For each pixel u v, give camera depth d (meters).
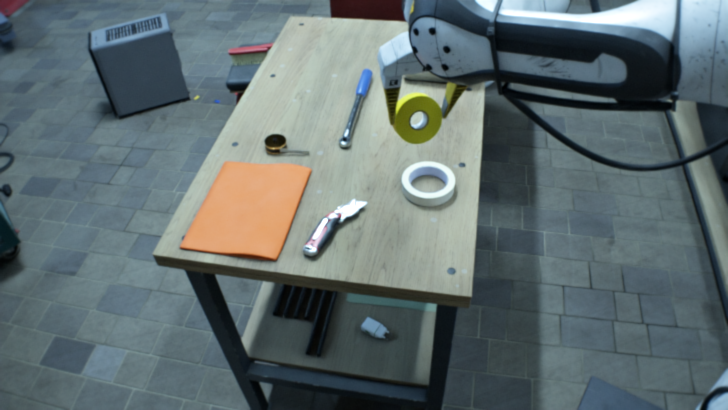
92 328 1.849
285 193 1.114
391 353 1.419
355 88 1.386
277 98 1.371
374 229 1.054
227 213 1.093
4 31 3.148
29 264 2.063
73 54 3.217
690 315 1.779
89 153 2.530
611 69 0.402
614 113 2.573
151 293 1.949
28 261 2.074
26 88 2.980
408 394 1.356
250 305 1.902
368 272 0.984
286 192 1.116
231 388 1.683
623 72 0.397
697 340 1.710
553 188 2.235
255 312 1.524
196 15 3.467
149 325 1.853
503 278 1.935
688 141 2.185
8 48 3.355
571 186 2.239
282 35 1.596
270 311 1.525
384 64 0.705
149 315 1.884
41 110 2.810
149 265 2.040
